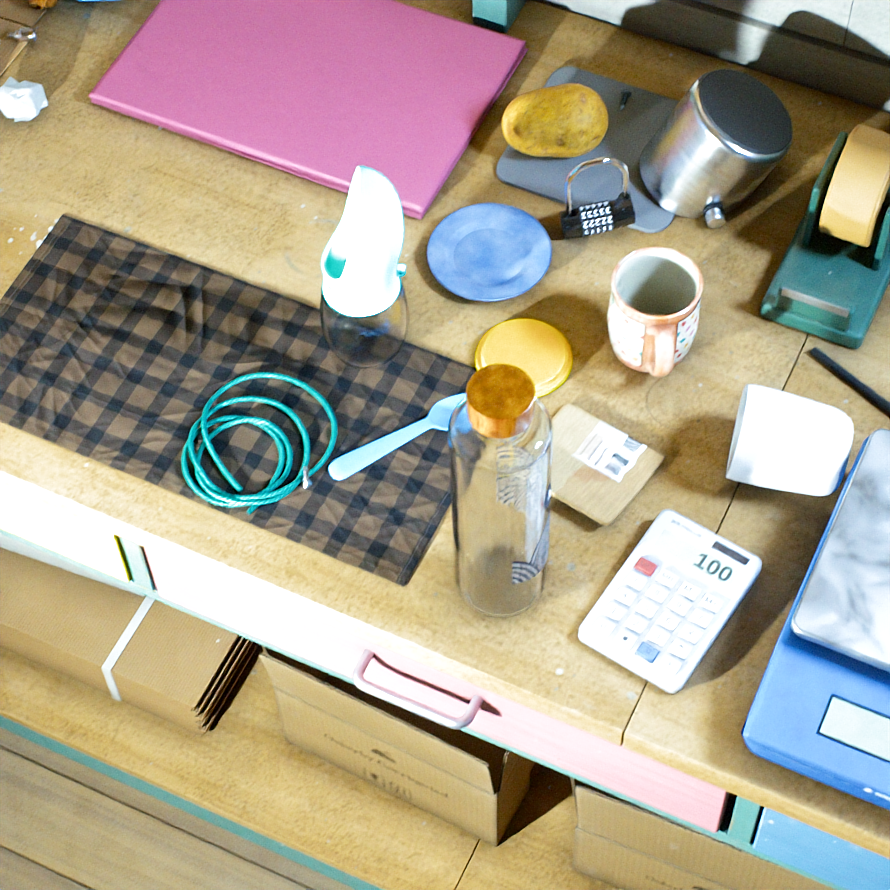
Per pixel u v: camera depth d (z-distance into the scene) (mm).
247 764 2377
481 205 1879
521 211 1874
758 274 1839
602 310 1820
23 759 2562
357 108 1948
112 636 2384
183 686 2344
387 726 2153
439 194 1903
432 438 1744
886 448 1627
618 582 1642
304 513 1703
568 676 1612
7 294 1845
